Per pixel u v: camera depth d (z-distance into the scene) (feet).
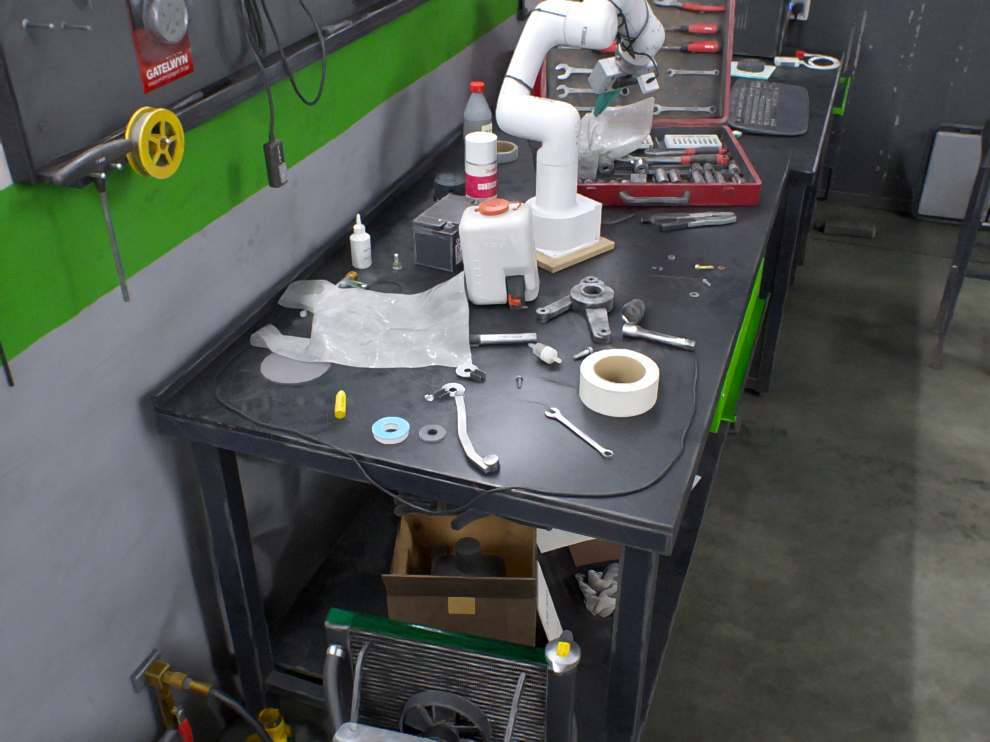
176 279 5.264
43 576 4.717
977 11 12.310
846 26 12.924
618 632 4.865
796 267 11.709
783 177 7.639
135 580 5.420
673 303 5.955
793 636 7.347
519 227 5.589
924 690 6.930
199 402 5.086
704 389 5.174
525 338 5.535
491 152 6.524
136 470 5.245
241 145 5.601
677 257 6.478
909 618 7.493
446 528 7.088
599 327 5.626
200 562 6.014
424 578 5.518
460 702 4.691
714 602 7.637
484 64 8.991
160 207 5.027
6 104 3.881
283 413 5.001
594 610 6.524
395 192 7.268
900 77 13.004
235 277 5.794
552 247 6.403
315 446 4.792
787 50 11.909
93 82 4.323
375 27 6.180
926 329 11.120
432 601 5.851
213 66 5.105
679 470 4.606
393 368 5.353
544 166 6.212
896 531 8.310
